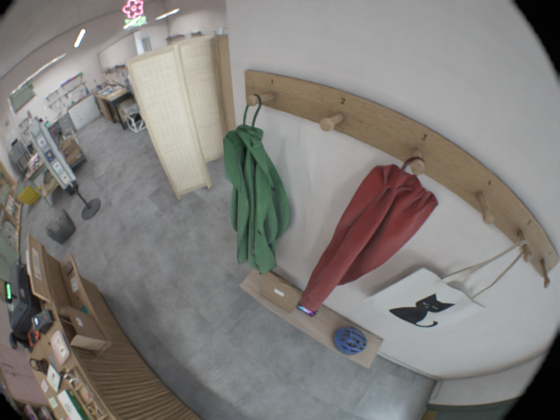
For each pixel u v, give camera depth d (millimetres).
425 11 132
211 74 1836
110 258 1794
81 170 2897
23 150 2746
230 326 1450
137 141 3345
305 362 1241
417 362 885
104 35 3536
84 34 2892
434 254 413
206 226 2094
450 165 262
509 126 130
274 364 1242
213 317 1495
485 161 207
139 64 1112
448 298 375
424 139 276
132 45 2477
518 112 99
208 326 1441
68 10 1156
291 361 1254
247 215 610
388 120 307
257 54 399
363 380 1071
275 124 522
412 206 356
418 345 739
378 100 310
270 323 1469
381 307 635
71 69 3309
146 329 1365
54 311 592
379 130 332
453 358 564
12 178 2406
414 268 494
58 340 487
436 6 110
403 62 229
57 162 1503
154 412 603
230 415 937
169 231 2048
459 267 363
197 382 1114
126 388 632
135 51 2555
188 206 2273
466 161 231
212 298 1604
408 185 342
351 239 499
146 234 2016
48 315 528
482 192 226
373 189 400
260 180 524
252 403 1019
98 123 4380
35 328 410
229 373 1188
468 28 94
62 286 870
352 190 497
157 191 2443
